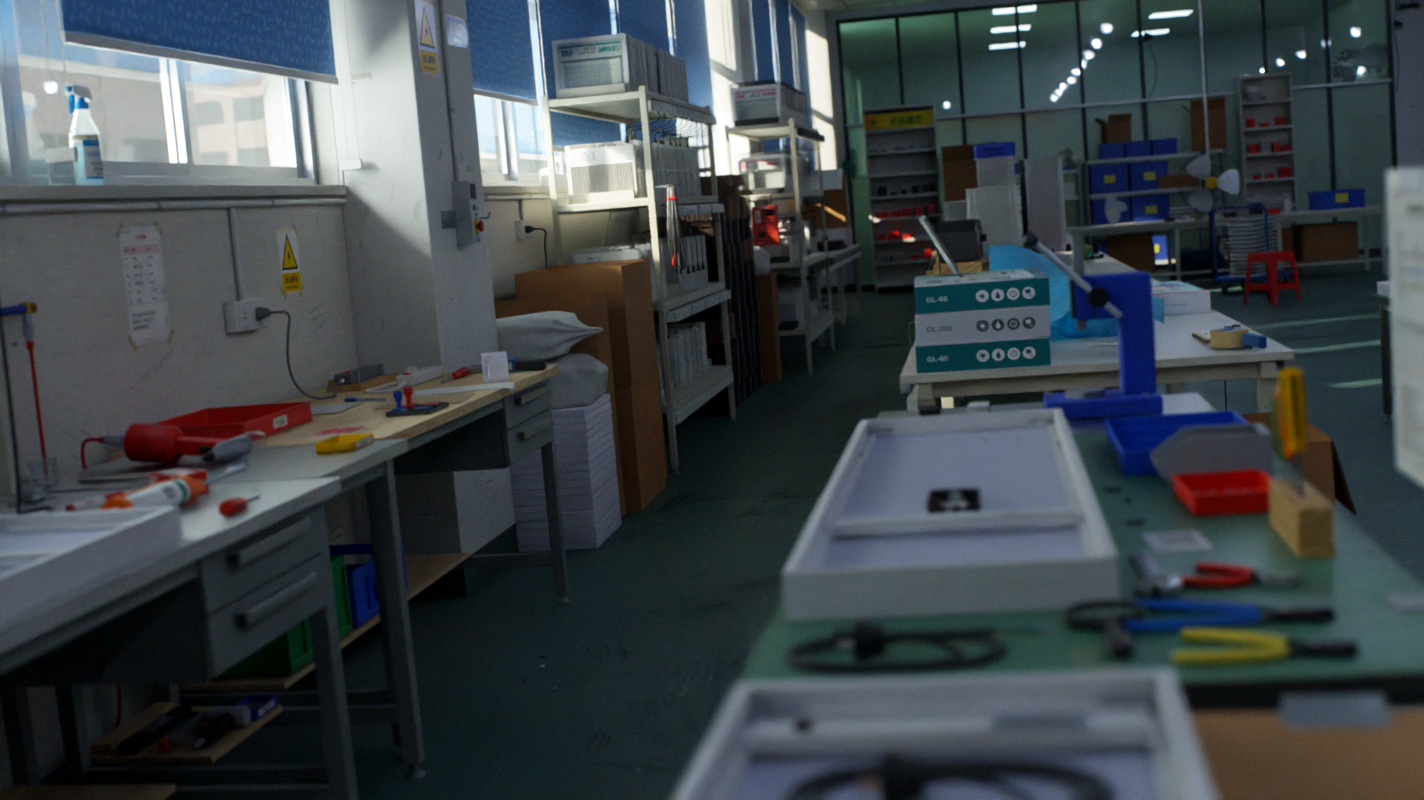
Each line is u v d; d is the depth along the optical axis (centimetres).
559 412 611.3
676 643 471.0
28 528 261.9
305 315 509.9
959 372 463.4
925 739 122.6
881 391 1040.5
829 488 227.3
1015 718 123.1
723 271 949.6
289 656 396.1
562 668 454.3
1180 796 108.9
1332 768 119.9
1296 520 186.7
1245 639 154.0
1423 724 127.4
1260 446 230.4
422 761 383.1
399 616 366.3
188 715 361.4
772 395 1068.4
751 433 896.8
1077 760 120.1
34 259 363.5
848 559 194.6
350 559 533.3
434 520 553.2
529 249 768.2
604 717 406.2
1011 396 962.2
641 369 704.2
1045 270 624.4
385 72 535.9
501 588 561.9
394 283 544.7
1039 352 460.8
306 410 418.6
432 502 552.5
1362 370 946.7
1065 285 602.5
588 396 616.0
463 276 573.0
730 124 1312.8
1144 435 269.5
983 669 154.2
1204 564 183.4
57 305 371.8
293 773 332.2
